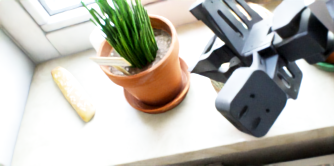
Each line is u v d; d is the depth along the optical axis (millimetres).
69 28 649
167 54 464
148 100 532
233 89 284
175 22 646
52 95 649
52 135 593
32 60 707
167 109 537
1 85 608
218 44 369
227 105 278
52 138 589
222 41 361
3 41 639
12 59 653
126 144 536
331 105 471
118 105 586
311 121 466
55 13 648
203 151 497
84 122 587
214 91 543
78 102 588
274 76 295
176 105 543
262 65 310
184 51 611
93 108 588
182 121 529
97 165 530
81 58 685
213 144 491
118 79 470
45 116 623
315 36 291
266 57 319
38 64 715
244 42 344
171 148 508
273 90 290
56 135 590
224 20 367
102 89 619
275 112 293
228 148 493
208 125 511
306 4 281
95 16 417
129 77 462
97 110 594
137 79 463
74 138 574
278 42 306
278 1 611
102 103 600
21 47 676
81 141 566
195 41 617
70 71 672
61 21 640
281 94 294
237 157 588
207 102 535
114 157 529
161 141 520
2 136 583
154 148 517
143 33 450
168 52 465
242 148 495
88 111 581
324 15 284
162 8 618
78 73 662
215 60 373
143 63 489
